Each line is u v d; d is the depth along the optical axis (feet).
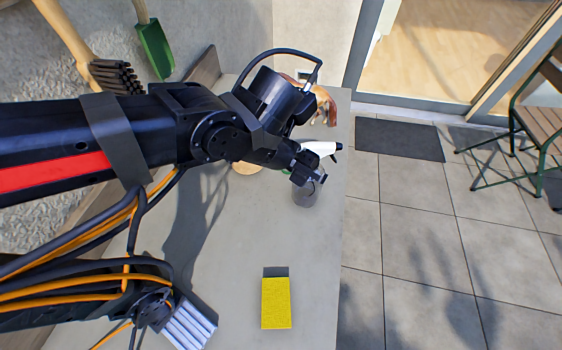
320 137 2.293
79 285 0.693
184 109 0.599
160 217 1.800
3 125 0.417
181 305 1.400
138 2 1.480
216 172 2.050
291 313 1.419
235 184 1.974
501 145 6.054
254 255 1.625
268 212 1.819
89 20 1.390
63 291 0.645
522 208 4.984
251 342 1.336
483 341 3.638
